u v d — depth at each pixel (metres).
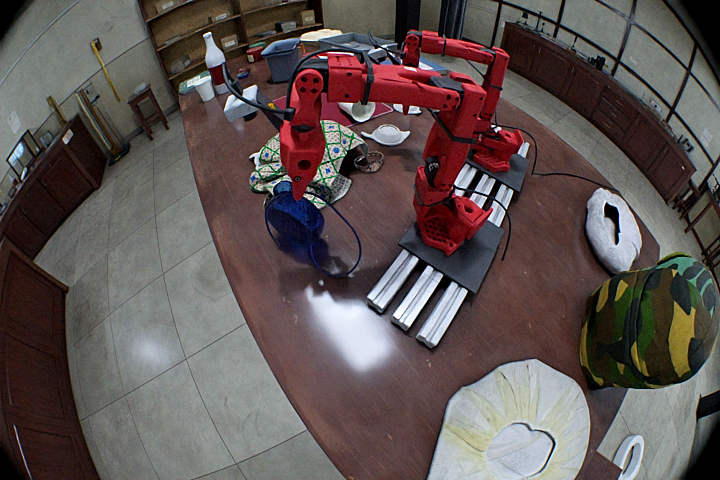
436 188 0.305
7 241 0.518
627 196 1.559
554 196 0.494
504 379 0.296
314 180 0.462
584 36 1.782
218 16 1.841
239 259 0.435
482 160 0.482
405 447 0.268
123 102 1.961
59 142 1.178
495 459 0.238
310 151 0.235
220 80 0.796
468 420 0.269
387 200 0.493
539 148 0.596
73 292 1.217
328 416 0.298
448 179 0.287
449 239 0.380
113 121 2.014
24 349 0.457
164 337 1.098
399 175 0.529
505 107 0.722
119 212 1.644
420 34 0.322
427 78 0.221
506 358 0.322
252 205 0.502
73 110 1.427
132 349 1.040
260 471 0.767
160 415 0.859
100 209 1.706
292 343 0.356
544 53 2.300
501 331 0.346
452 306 0.346
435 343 0.319
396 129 0.593
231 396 0.960
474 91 0.195
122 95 1.887
